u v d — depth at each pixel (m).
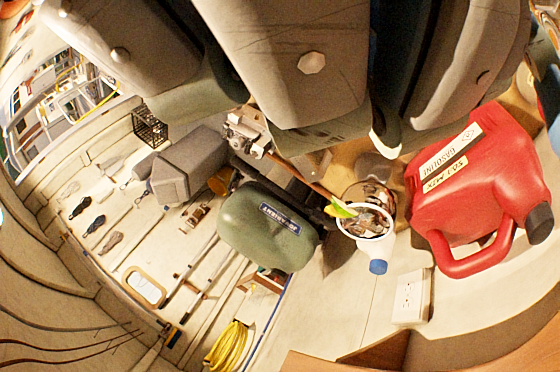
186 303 1.611
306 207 0.722
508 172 0.165
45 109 1.774
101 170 1.821
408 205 0.329
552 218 0.087
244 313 1.506
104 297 1.281
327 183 0.567
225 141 1.920
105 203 1.731
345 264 0.739
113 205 1.766
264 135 0.465
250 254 0.754
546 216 0.097
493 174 0.188
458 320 0.232
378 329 0.390
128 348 0.921
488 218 0.227
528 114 0.204
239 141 0.447
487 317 0.179
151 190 1.896
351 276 0.651
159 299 1.518
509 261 0.199
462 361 0.161
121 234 1.645
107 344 0.726
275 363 0.631
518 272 0.167
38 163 1.079
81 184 1.676
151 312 1.425
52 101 1.857
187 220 2.047
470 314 0.217
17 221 0.616
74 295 0.909
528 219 0.129
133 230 1.746
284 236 0.671
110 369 0.491
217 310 1.656
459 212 0.257
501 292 0.182
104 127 1.817
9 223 0.438
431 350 0.236
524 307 0.112
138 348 1.058
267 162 1.956
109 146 2.055
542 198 0.113
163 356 1.240
